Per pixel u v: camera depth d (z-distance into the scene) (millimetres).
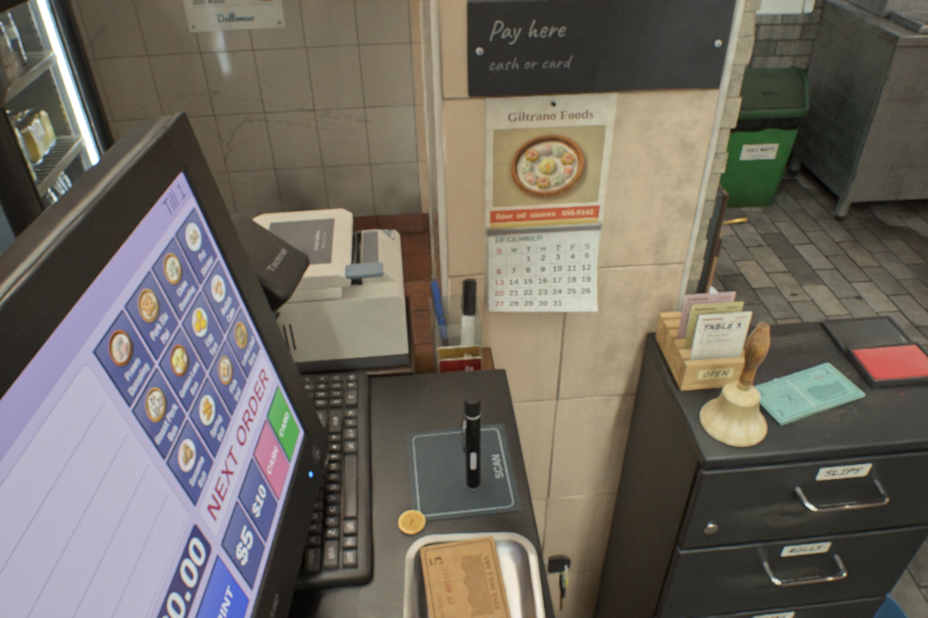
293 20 2620
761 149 3174
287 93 2785
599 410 1155
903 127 2933
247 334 526
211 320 475
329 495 662
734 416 857
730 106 853
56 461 317
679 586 1018
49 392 318
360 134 2915
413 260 3039
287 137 2895
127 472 367
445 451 729
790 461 875
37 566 297
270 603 499
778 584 975
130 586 356
